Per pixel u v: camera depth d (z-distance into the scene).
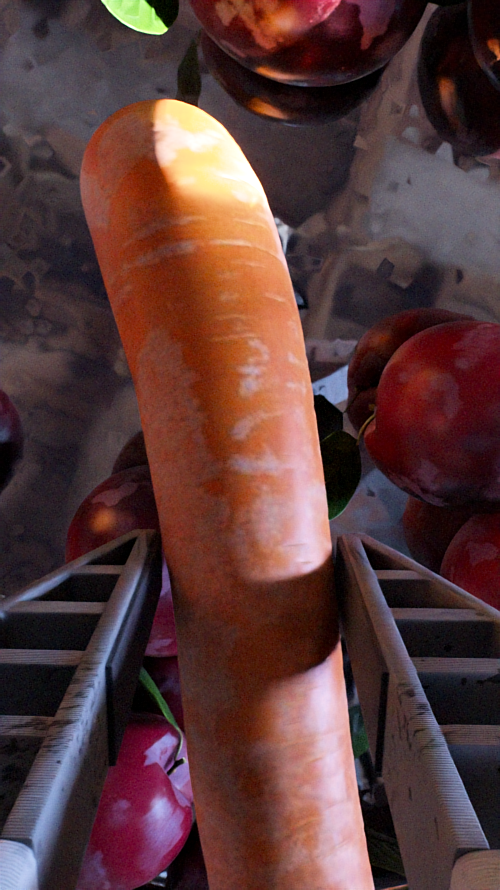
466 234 0.210
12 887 0.059
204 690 0.121
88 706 0.084
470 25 0.174
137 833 0.207
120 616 0.105
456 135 0.203
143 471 0.196
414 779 0.078
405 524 0.234
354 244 0.212
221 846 0.116
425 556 0.237
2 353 0.222
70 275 0.215
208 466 0.125
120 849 0.205
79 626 0.107
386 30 0.160
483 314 0.216
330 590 0.129
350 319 0.217
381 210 0.209
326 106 0.202
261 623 0.119
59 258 0.214
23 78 0.201
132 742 0.221
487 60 0.171
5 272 0.215
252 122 0.203
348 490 0.198
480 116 0.202
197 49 0.199
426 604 0.121
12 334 0.220
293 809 0.114
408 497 0.232
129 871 0.208
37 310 0.218
